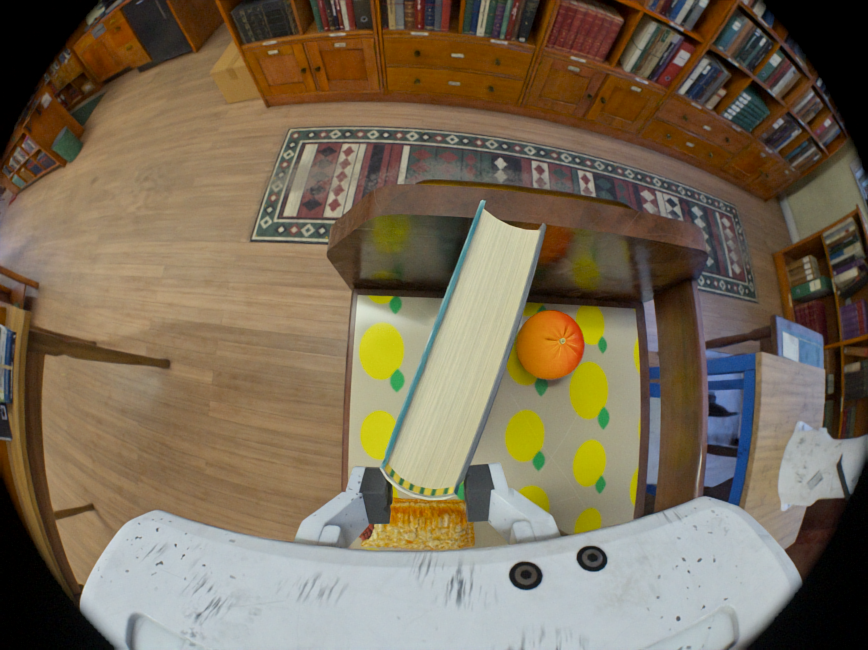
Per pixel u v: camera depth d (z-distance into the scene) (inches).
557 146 54.39
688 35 29.33
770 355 14.11
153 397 41.66
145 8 36.42
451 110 55.37
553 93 48.55
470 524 10.34
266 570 2.24
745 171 50.41
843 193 29.19
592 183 52.57
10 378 12.33
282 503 39.50
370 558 2.55
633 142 55.67
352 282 11.96
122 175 51.58
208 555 2.24
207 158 52.07
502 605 1.98
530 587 2.11
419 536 9.58
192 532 2.48
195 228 48.48
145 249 47.40
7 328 13.15
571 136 55.28
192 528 2.54
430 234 7.86
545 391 11.73
